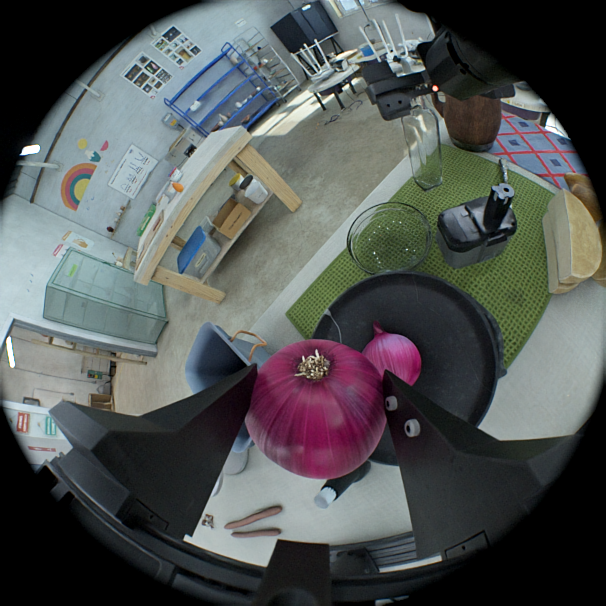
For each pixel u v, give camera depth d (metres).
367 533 0.200
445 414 0.050
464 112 0.207
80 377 3.719
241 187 1.685
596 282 0.110
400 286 0.259
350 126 1.718
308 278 0.421
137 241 3.818
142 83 1.769
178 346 2.210
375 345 0.227
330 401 0.075
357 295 0.286
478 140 0.239
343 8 1.392
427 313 0.242
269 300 1.572
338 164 1.619
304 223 1.613
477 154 0.271
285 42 2.249
